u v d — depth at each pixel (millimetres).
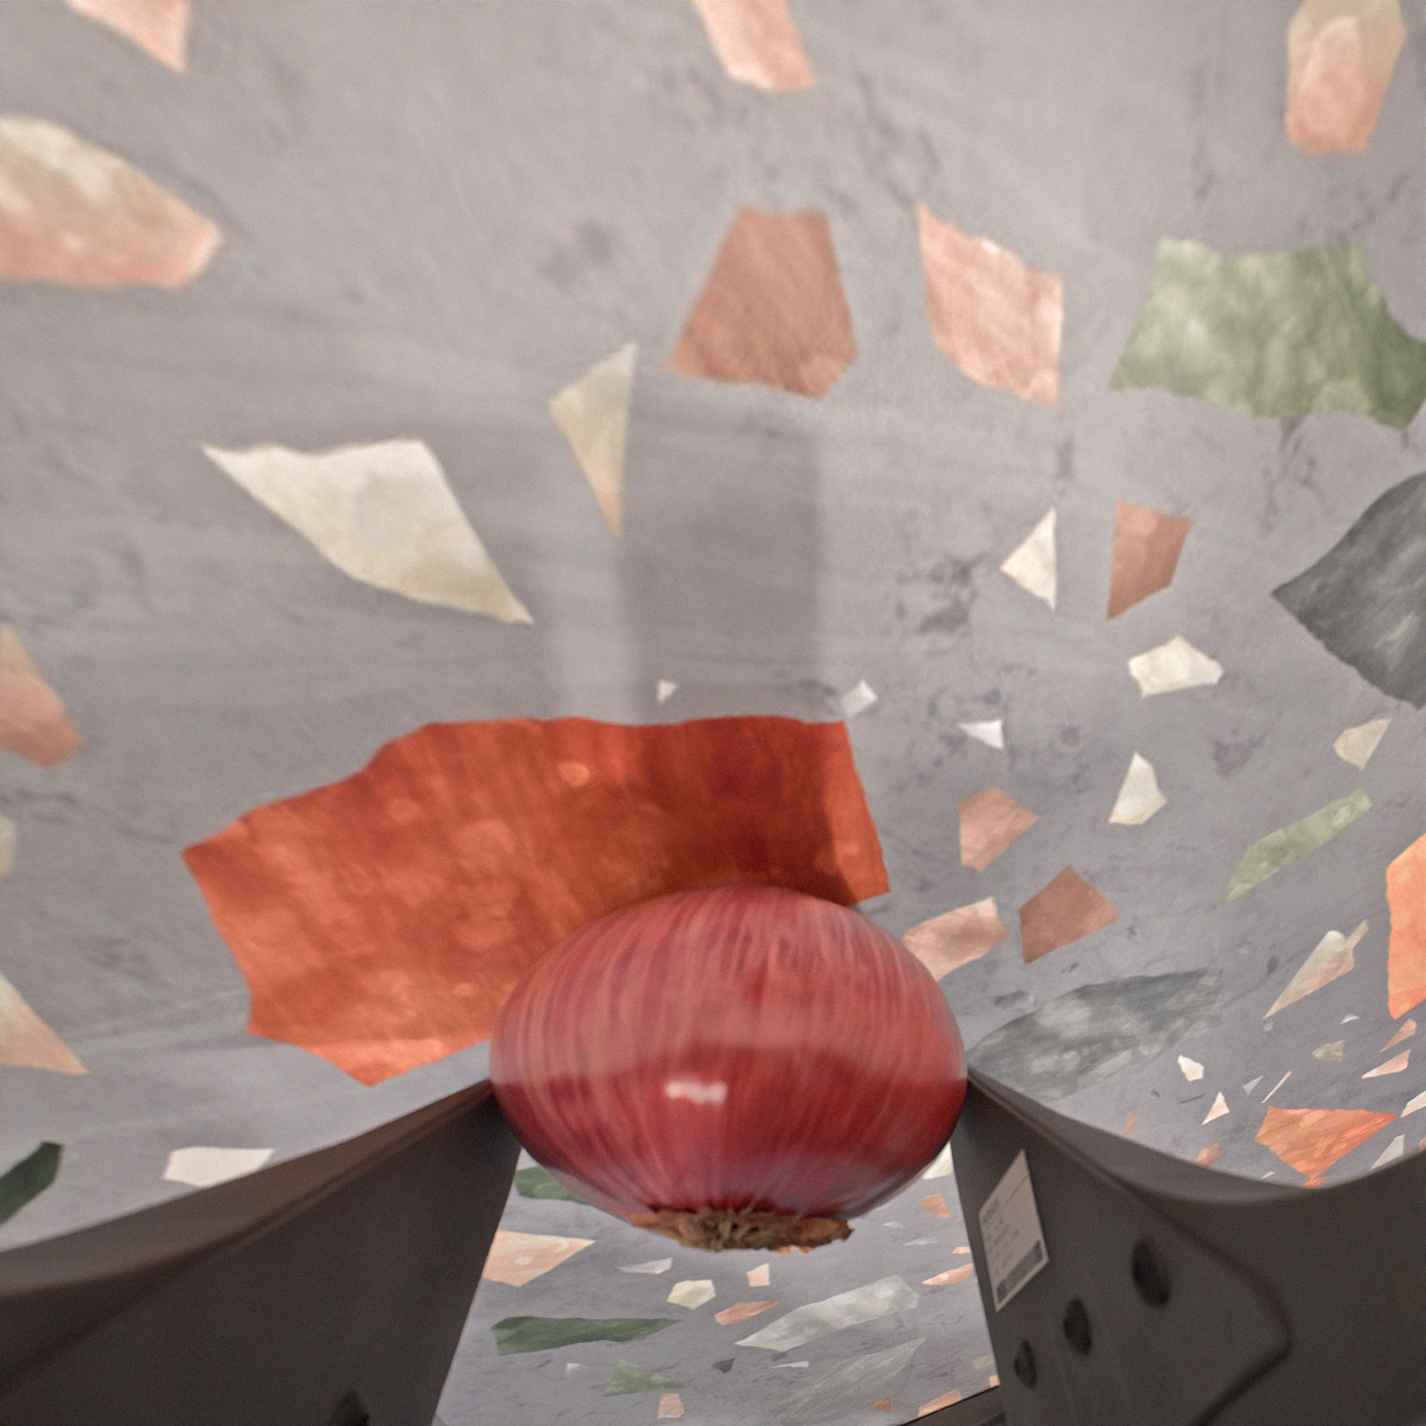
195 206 71
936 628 118
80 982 112
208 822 104
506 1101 103
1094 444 108
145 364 76
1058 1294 98
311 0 66
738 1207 106
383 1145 85
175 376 78
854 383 95
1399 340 112
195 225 72
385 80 70
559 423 89
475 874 120
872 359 94
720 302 87
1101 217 92
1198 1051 218
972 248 90
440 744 107
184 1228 62
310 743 102
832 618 112
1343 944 206
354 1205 77
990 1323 123
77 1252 56
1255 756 154
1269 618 135
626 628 105
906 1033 109
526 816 117
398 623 96
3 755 93
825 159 82
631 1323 217
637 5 72
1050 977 178
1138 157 90
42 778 95
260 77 68
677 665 110
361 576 92
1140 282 98
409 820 112
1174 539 120
